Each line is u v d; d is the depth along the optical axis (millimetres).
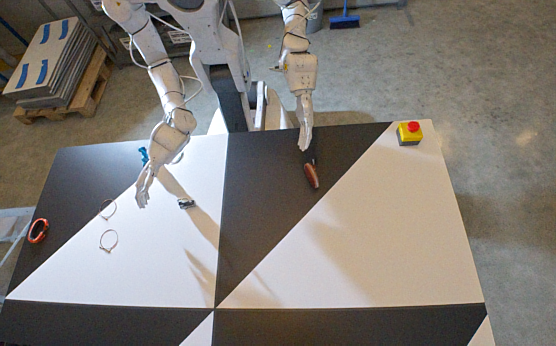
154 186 992
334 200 883
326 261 803
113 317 804
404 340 688
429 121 968
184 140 824
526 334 1259
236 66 1040
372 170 912
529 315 1293
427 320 701
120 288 841
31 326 818
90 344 776
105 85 2451
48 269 899
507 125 1781
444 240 785
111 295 834
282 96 2133
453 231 792
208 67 1112
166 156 823
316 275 789
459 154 1734
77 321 810
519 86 1908
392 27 2336
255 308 770
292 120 2018
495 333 1283
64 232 955
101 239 924
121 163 1058
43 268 902
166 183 991
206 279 823
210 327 761
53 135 2281
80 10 2435
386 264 777
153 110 2246
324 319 735
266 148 1003
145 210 953
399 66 2126
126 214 955
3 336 812
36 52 2205
